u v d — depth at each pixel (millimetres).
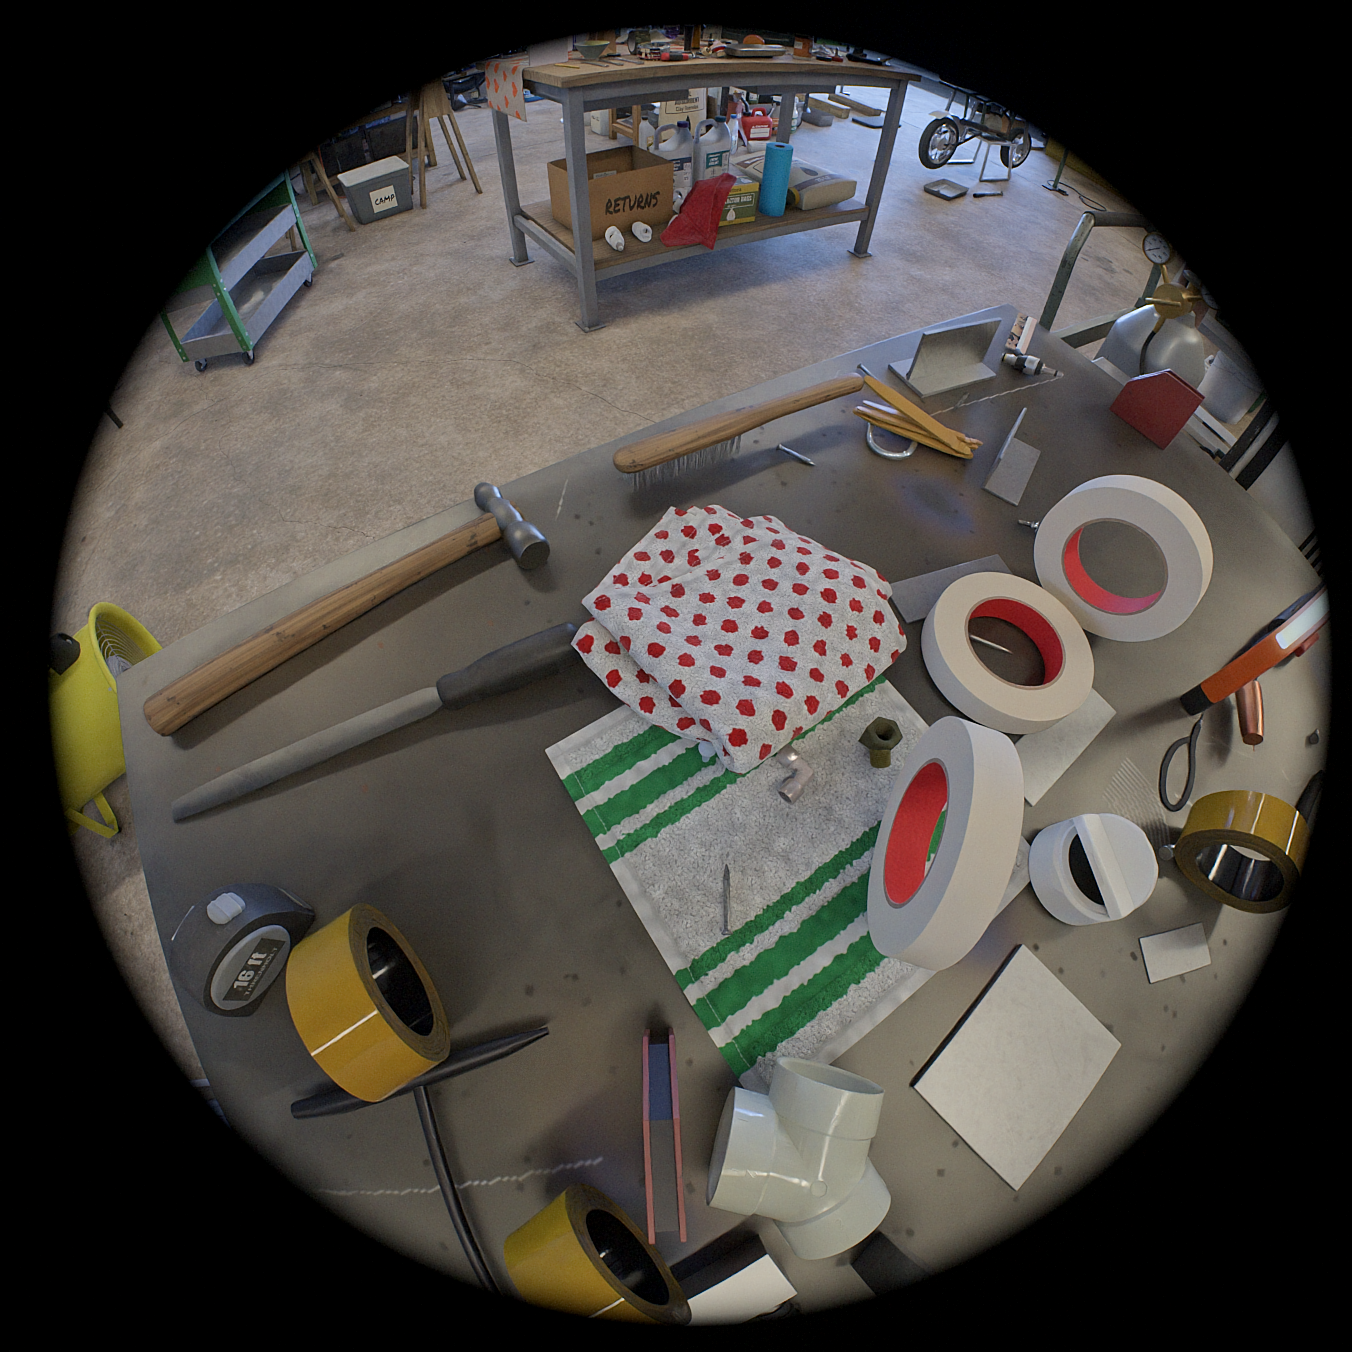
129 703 372
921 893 251
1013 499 506
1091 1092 284
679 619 386
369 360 1958
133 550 1504
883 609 410
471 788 359
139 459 1703
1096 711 403
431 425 1783
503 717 383
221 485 1637
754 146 3145
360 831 341
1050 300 745
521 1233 203
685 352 2025
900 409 523
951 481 516
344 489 1635
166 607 1410
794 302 2246
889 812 342
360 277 2279
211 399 1855
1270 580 489
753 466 511
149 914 1036
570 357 1984
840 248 2540
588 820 348
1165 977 314
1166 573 358
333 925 256
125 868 1075
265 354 1989
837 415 554
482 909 324
